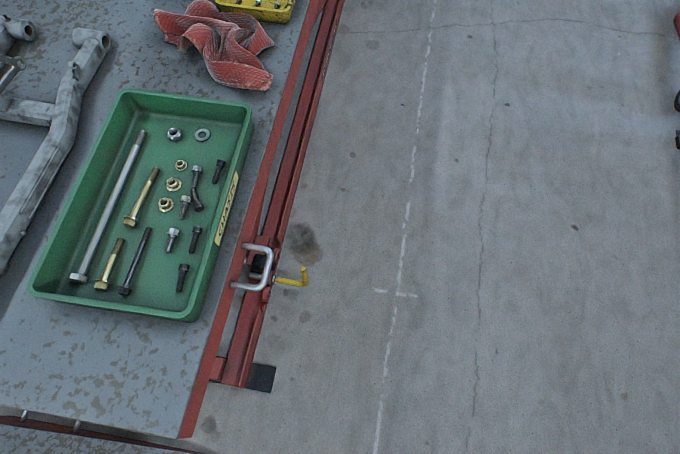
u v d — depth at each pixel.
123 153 0.661
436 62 1.473
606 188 1.270
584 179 1.283
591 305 1.126
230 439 0.993
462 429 1.003
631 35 1.525
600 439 0.997
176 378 0.529
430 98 1.409
